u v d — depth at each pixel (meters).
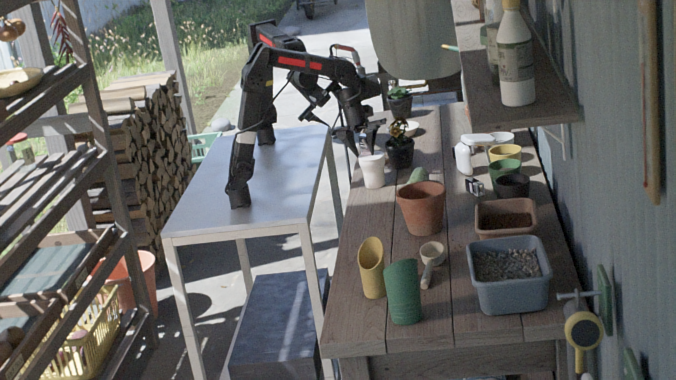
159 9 5.396
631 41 1.211
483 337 1.847
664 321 1.207
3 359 2.581
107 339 3.395
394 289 1.877
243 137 2.542
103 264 3.187
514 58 1.763
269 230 2.496
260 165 2.927
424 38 4.268
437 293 2.013
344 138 2.621
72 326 2.869
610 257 1.600
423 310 1.952
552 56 2.183
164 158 4.433
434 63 4.311
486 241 2.027
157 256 4.186
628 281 1.467
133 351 3.358
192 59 8.738
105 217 4.075
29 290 3.066
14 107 2.757
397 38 4.279
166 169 4.451
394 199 2.551
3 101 2.631
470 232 2.279
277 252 4.299
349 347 1.879
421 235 2.298
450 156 2.805
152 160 4.267
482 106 1.837
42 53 3.667
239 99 7.006
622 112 1.367
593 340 1.519
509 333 1.839
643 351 1.373
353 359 1.923
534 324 1.834
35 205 2.881
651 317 1.281
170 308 3.922
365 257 2.047
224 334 3.644
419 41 4.275
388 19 4.251
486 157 2.752
